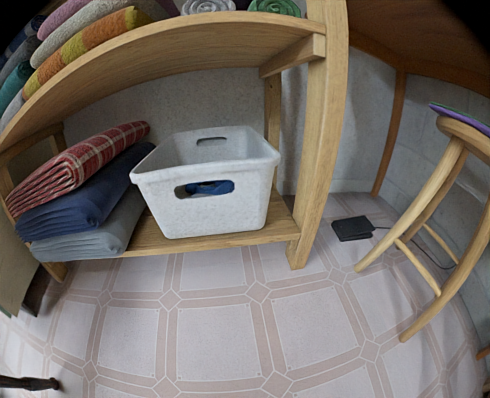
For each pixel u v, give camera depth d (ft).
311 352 0.935
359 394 0.623
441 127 0.457
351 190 2.491
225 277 1.437
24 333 0.540
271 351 0.969
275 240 1.177
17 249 0.708
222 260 1.575
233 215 1.051
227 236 1.157
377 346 0.861
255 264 1.535
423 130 1.254
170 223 1.021
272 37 0.508
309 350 0.948
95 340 0.878
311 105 0.735
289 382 0.793
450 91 0.536
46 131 0.840
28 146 0.631
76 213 0.669
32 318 0.742
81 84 0.475
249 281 1.404
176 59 0.746
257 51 0.758
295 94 1.529
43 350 0.562
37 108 0.319
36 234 0.689
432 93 0.825
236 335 1.065
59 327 0.835
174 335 1.041
